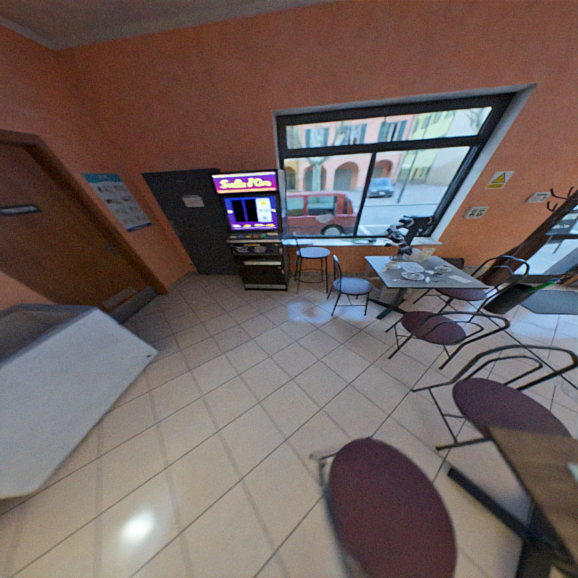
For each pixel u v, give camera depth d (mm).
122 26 1277
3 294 1221
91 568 758
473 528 797
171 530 832
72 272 1659
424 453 1017
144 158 1908
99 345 1206
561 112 1388
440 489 899
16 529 856
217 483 955
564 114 1394
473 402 891
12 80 1227
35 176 1417
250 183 1602
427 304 2151
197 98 1531
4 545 819
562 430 782
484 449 1019
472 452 1011
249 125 1627
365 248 2449
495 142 1585
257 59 1345
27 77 1290
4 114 1200
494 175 1717
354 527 592
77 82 1532
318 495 902
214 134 1700
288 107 1517
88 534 833
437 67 1291
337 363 1532
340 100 1457
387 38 1223
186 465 1022
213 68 1399
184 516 865
